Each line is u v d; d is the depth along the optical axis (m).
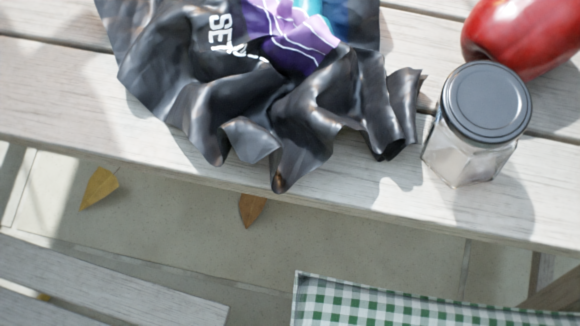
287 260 1.259
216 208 1.294
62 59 0.564
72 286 0.775
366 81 0.533
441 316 0.725
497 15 0.498
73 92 0.553
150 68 0.533
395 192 0.522
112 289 0.774
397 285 1.242
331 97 0.498
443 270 1.251
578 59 0.565
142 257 1.259
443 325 0.720
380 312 0.725
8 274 0.779
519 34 0.493
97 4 0.554
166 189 1.307
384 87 0.513
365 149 0.535
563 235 0.510
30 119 0.544
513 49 0.496
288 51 0.513
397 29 0.574
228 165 0.530
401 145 0.506
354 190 0.523
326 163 0.531
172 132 0.540
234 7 0.537
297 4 0.518
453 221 0.514
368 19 0.542
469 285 1.240
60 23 0.577
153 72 0.535
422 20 0.578
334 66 0.489
